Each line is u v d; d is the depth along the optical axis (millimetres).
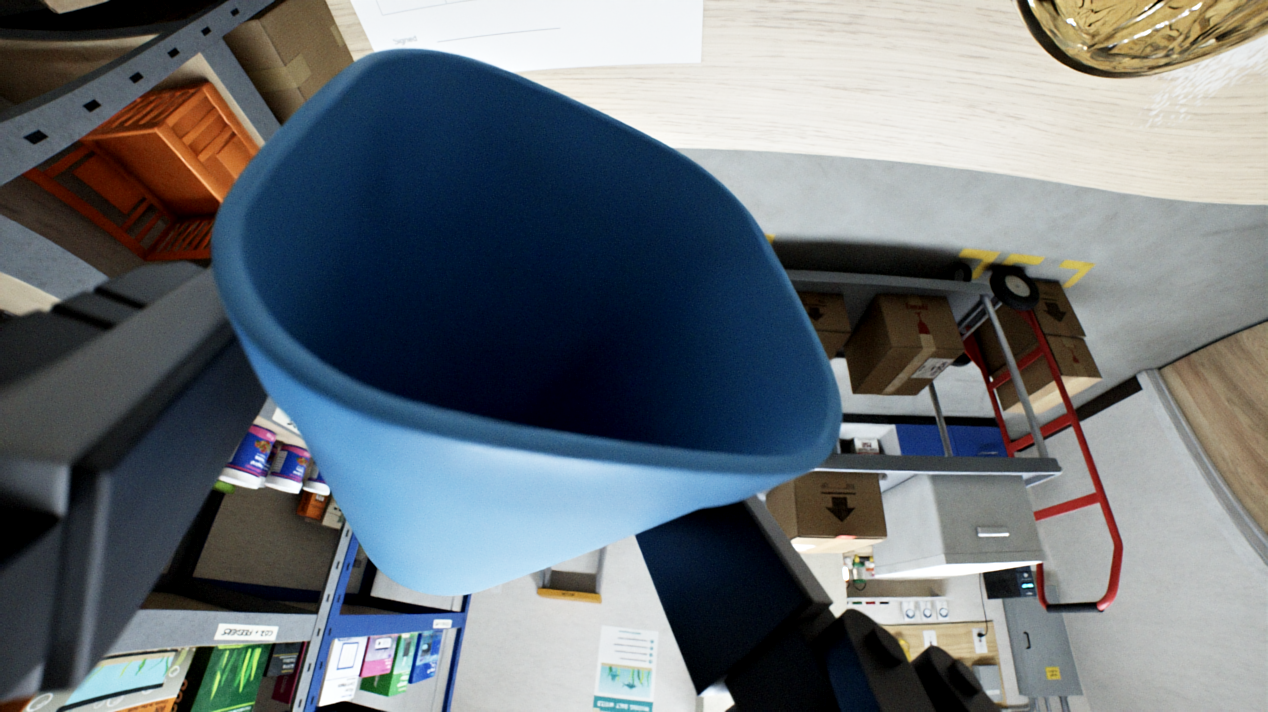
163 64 485
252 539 1159
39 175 595
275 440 862
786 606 50
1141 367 2007
